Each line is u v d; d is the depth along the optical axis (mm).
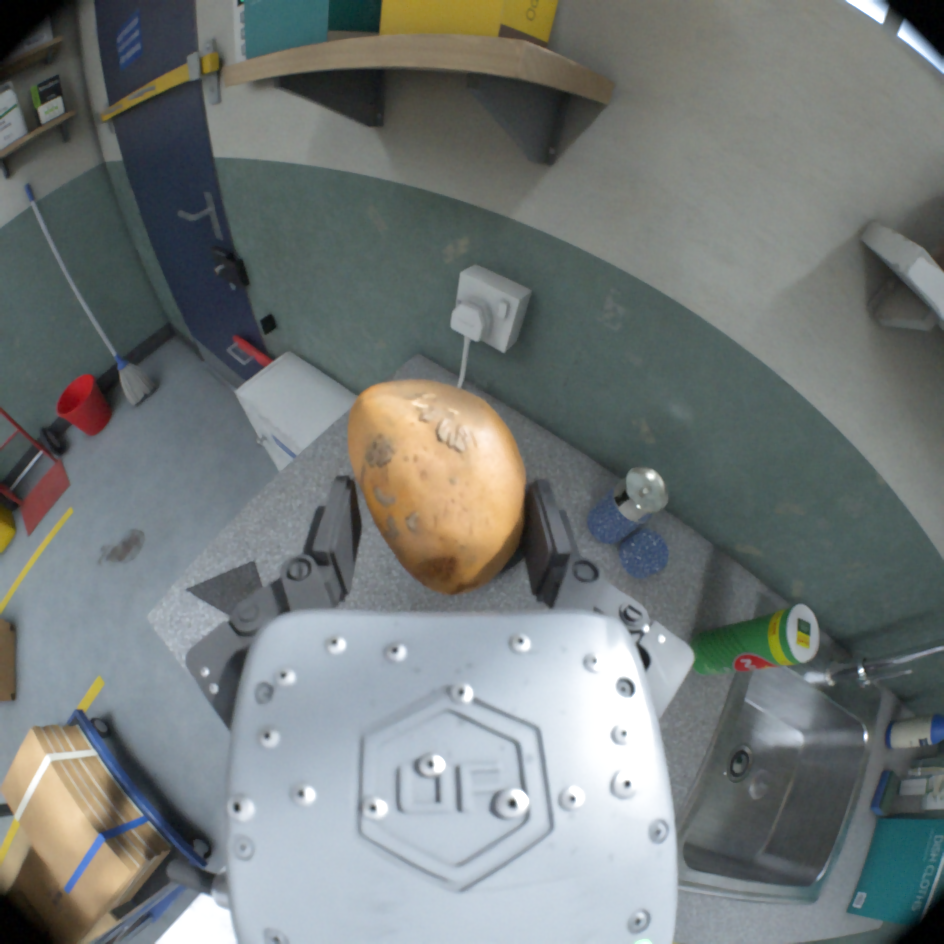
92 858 280
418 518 127
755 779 448
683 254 277
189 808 716
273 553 415
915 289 101
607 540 482
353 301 617
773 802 421
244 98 339
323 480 476
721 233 240
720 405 365
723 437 390
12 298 684
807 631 275
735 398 346
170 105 387
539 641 79
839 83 73
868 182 116
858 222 146
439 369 608
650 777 55
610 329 389
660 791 53
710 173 206
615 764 58
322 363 864
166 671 955
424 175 357
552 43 175
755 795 429
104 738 703
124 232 1074
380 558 437
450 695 68
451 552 130
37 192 517
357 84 251
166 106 392
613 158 244
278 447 923
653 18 118
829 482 319
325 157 393
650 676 93
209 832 689
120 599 1027
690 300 306
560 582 116
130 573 1089
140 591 1068
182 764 799
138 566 1113
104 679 851
